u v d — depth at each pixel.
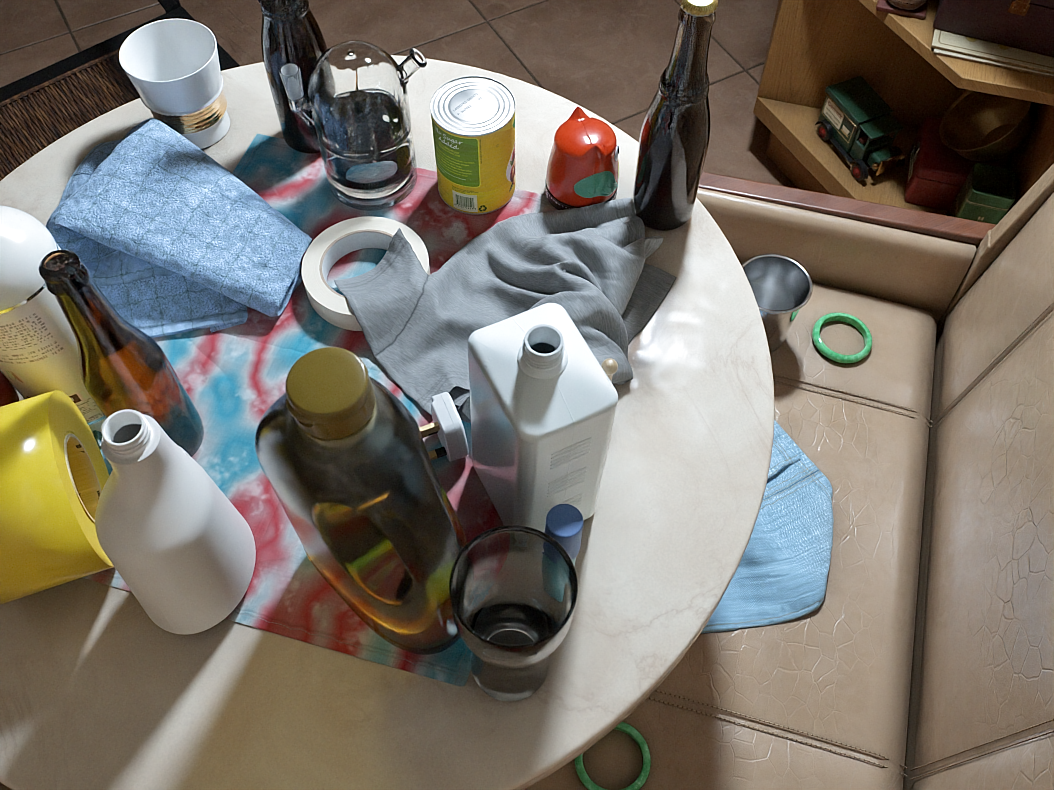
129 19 2.219
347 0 2.259
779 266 1.151
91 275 0.860
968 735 0.870
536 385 0.611
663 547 0.755
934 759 0.923
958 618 0.944
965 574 0.957
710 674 0.987
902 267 1.210
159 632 0.718
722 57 2.162
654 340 0.858
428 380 0.829
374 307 0.839
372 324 0.839
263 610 0.726
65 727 0.682
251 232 0.867
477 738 0.680
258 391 0.827
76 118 1.421
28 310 0.668
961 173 1.652
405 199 0.943
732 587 1.029
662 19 2.229
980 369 1.083
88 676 0.701
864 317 1.225
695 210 0.939
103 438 0.583
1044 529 0.841
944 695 0.928
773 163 1.992
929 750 0.935
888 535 1.073
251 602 0.729
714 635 1.007
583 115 0.896
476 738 0.680
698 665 0.992
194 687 0.697
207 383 0.831
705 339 0.859
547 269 0.846
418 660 0.707
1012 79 1.407
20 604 0.728
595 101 2.086
